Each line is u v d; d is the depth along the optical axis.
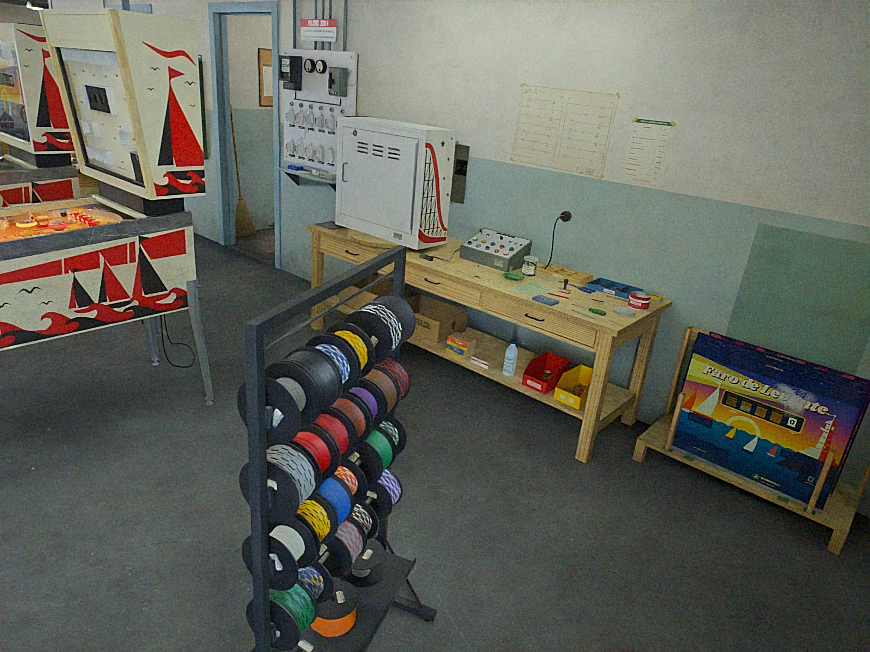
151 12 5.796
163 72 2.408
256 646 1.322
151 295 2.738
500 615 2.032
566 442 3.070
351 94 4.199
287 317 1.121
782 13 2.490
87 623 1.877
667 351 3.144
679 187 2.918
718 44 2.670
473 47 3.508
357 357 1.331
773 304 2.759
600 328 2.654
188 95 2.509
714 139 2.767
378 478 1.632
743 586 2.247
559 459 2.923
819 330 2.660
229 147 5.610
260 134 6.232
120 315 2.659
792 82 2.521
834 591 2.262
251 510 1.186
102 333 3.818
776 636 2.046
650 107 2.923
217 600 1.996
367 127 3.477
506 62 3.387
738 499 2.742
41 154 3.491
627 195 3.097
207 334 3.931
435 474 2.730
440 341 3.617
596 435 3.157
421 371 3.684
